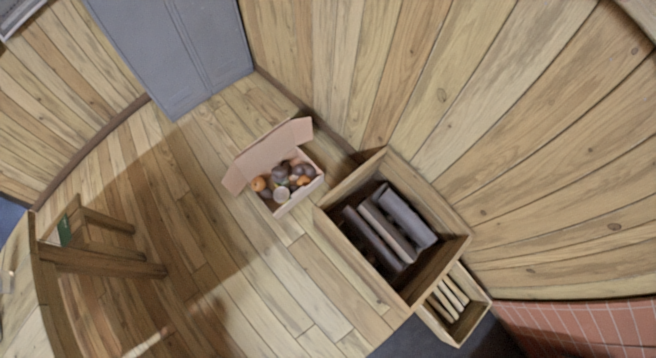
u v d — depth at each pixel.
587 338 0.314
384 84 0.654
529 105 0.319
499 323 0.809
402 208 0.845
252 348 0.819
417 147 0.720
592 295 0.305
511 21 0.247
